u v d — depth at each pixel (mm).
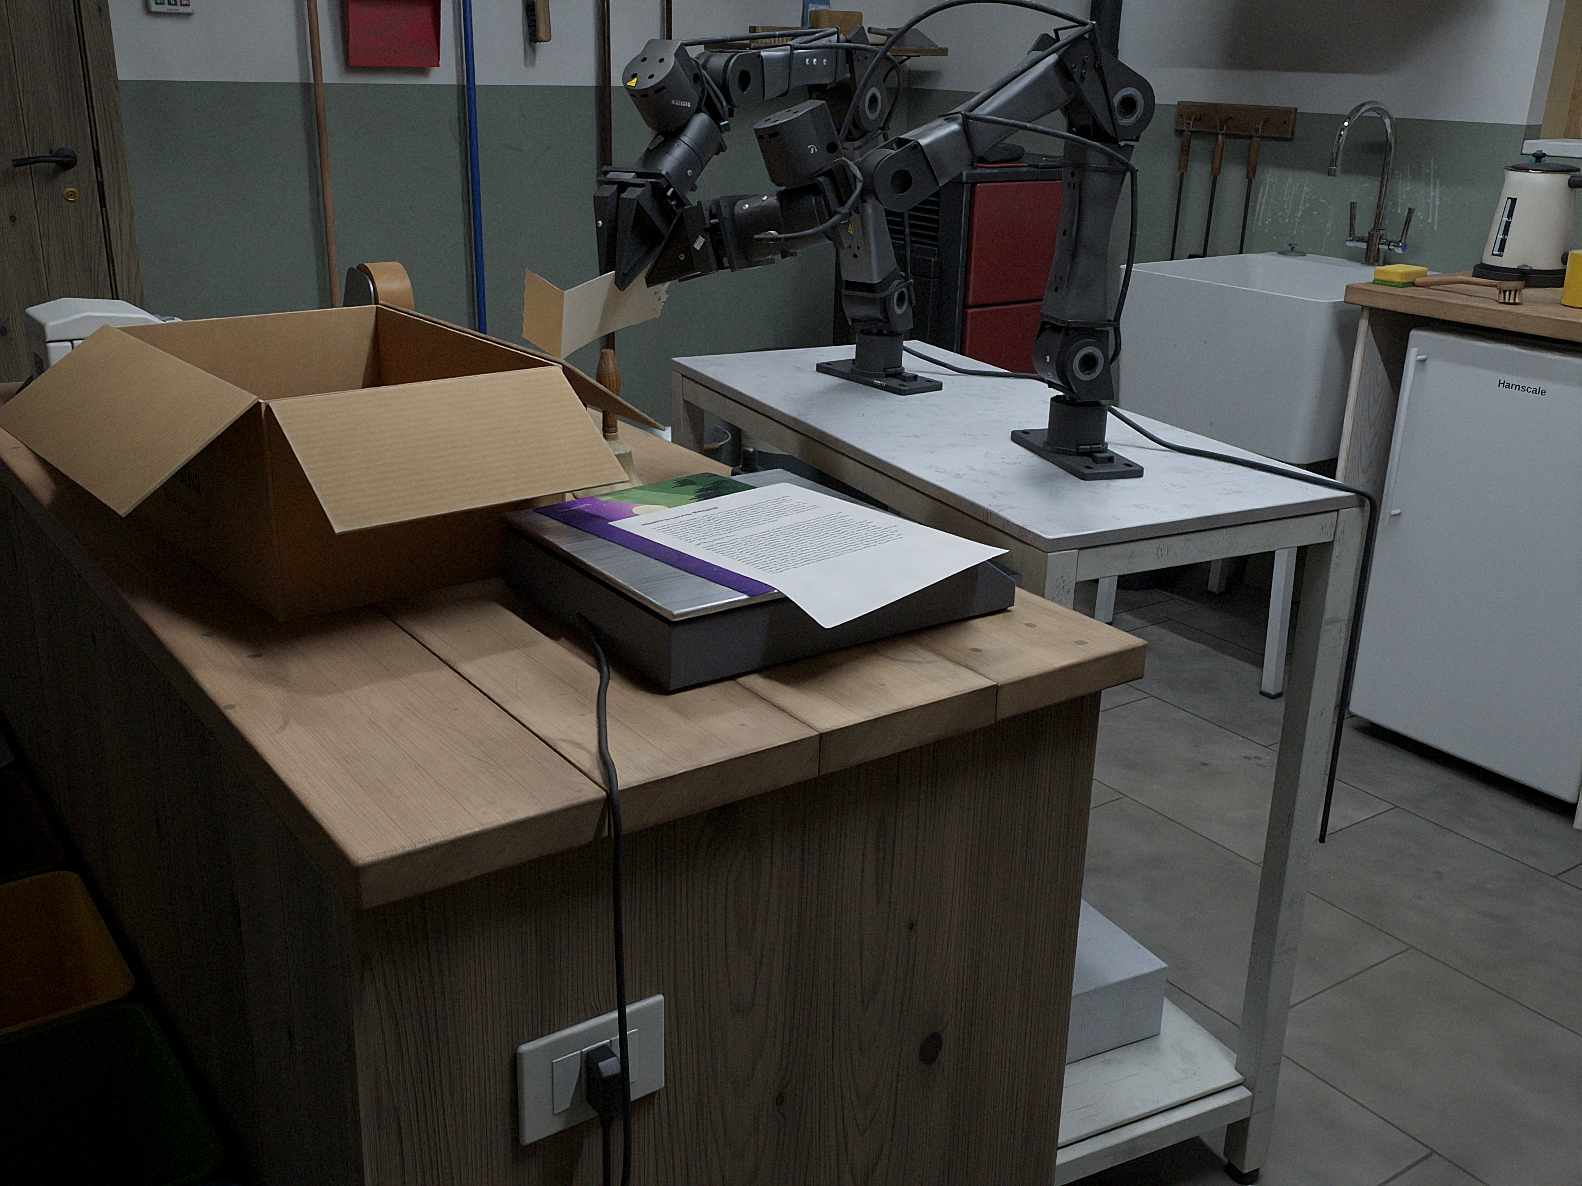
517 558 1375
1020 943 1385
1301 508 1609
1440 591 2979
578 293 1600
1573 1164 1993
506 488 1295
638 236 1639
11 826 2001
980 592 1355
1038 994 1423
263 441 1263
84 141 3548
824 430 1839
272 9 3696
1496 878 2666
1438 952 2443
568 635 1304
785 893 1196
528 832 1009
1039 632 1339
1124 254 4229
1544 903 2594
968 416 1927
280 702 1161
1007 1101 1442
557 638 1296
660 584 1222
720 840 1142
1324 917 2529
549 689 1196
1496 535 2867
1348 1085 2125
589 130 4250
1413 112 3478
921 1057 1350
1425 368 2924
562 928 1080
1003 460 1729
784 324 4814
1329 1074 2146
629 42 4245
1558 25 3243
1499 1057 2196
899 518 1405
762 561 1278
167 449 1253
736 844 1152
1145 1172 1949
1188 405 3388
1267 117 3764
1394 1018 2274
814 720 1155
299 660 1238
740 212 1562
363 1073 1019
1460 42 3365
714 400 2111
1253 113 3796
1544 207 2984
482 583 1419
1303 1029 2241
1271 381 3193
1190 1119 1843
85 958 1744
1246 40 3799
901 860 1263
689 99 1617
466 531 1403
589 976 1106
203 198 3726
